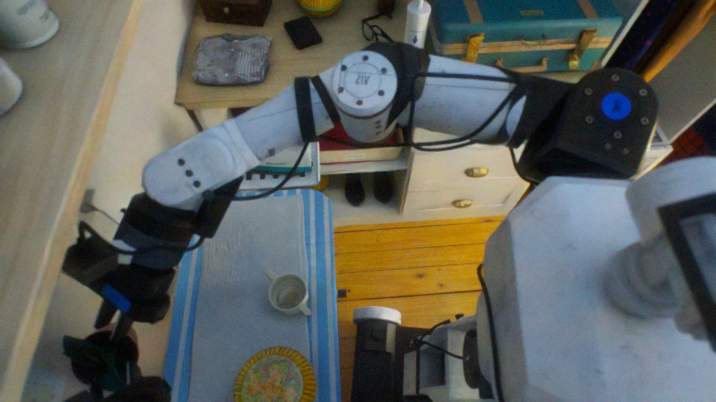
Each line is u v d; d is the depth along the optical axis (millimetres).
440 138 1440
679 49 1068
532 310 358
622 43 1157
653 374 301
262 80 1109
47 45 429
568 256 354
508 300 400
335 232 1895
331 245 904
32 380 532
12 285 297
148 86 943
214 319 816
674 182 264
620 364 305
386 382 1395
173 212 491
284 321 816
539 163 465
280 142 490
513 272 391
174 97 1089
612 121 413
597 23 1018
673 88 1543
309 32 1203
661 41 1093
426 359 930
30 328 288
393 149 1448
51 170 348
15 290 295
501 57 1088
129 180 832
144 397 471
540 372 332
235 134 469
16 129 371
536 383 331
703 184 254
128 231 481
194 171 455
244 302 835
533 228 390
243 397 667
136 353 584
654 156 1532
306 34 1198
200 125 1277
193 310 827
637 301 300
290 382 680
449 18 1006
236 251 892
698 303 223
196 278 861
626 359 307
